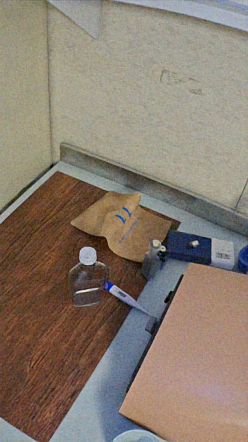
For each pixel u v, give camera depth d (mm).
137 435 451
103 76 752
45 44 746
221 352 427
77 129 897
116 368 586
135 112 778
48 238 778
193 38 597
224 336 444
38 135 898
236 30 547
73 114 869
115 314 660
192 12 369
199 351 433
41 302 664
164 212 871
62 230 799
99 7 629
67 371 572
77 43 721
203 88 659
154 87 711
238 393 388
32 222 808
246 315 465
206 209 841
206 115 696
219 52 592
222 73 618
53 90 846
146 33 634
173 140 779
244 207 801
